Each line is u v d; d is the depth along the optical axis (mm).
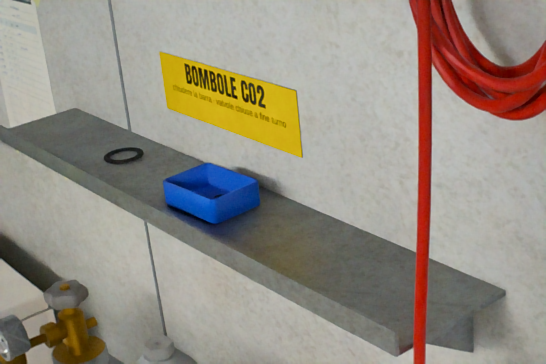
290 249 959
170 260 1359
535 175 780
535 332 837
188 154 1219
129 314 1543
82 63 1377
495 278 856
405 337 795
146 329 1509
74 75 1412
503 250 837
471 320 893
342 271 908
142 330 1523
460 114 825
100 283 1598
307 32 952
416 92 859
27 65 1540
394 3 843
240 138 1112
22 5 1480
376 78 895
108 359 1388
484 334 891
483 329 890
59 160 1202
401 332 803
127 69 1274
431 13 694
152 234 1377
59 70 1449
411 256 922
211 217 1023
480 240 856
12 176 1773
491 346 889
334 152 982
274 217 1029
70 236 1635
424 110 696
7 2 1525
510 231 823
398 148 903
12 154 1735
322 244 962
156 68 1212
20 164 1718
